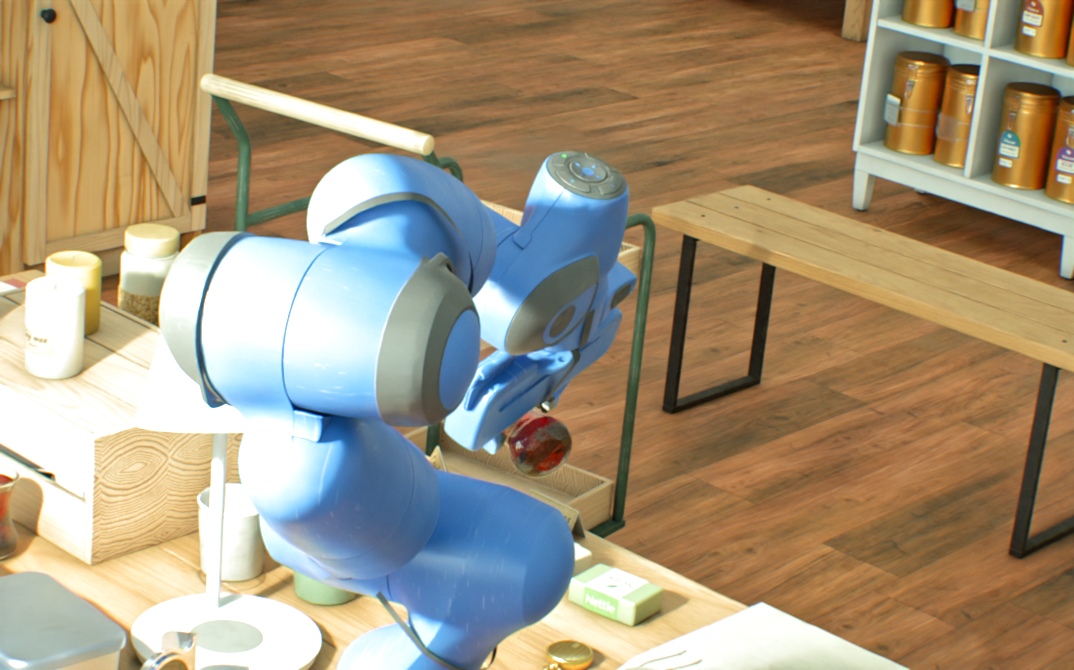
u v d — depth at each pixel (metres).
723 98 7.821
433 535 1.753
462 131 7.120
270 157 6.667
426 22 8.495
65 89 5.237
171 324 1.521
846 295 5.967
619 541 4.441
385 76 7.680
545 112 7.427
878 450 4.993
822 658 2.309
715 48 8.528
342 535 1.570
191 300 1.510
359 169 1.569
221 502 2.300
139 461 2.445
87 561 2.440
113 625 2.200
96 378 2.544
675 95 7.798
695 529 4.524
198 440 2.500
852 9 8.850
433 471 1.688
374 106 7.305
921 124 6.560
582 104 7.568
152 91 5.430
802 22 9.112
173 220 5.588
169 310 1.520
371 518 1.574
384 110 7.271
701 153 7.135
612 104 7.604
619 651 2.370
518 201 6.481
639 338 4.102
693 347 5.496
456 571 1.747
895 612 4.255
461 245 1.611
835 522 4.615
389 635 1.837
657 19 8.910
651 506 4.609
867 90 6.580
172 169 5.549
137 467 2.445
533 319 1.865
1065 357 4.357
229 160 6.602
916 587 4.364
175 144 5.532
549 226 1.882
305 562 1.775
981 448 5.057
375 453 1.559
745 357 5.464
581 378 5.237
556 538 1.759
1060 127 6.235
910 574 4.416
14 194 5.268
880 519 4.648
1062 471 4.972
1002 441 5.107
